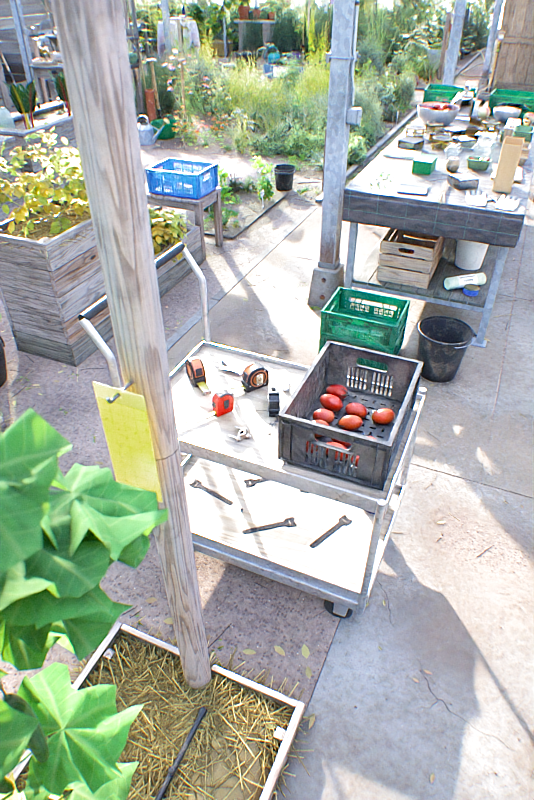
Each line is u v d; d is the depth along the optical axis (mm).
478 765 1512
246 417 1724
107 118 675
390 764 1518
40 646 699
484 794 1456
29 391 2850
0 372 2833
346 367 1769
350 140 5946
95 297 3013
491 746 1550
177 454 1066
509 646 1783
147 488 1026
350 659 1756
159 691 1617
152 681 1648
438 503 2260
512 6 8509
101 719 996
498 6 8429
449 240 3727
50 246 2610
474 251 3280
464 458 2461
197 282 3794
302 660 1753
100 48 629
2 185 2474
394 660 1752
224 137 6795
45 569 584
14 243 2660
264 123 6792
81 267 2847
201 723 1549
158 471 1056
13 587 555
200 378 1833
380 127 6868
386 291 3227
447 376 2873
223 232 4429
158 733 1530
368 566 1571
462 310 3490
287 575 1801
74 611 599
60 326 2875
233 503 2004
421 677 1709
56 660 1752
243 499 2018
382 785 1478
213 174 3902
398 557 2058
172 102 7365
